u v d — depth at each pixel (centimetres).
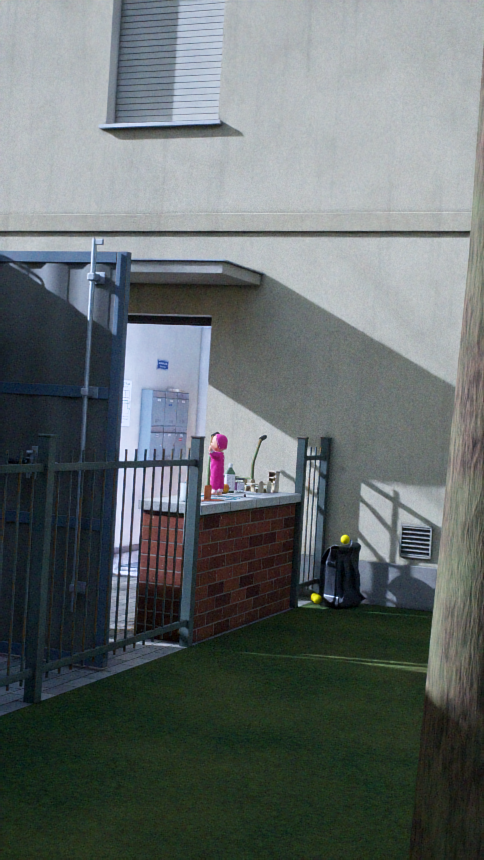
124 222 999.4
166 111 1004.9
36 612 558.1
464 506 357.3
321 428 935.9
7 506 656.3
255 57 960.3
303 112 944.6
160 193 990.1
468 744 353.3
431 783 359.6
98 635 633.4
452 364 898.4
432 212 902.9
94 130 1013.8
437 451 901.8
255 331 957.4
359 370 925.1
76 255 641.3
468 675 354.1
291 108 948.4
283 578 861.9
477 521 354.6
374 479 919.6
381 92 921.3
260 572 819.8
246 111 962.6
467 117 896.5
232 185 966.3
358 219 924.3
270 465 951.3
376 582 916.8
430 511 903.2
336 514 930.5
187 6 998.9
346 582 889.3
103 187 1010.0
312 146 941.5
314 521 937.1
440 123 904.0
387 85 919.6
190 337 1256.7
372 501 920.0
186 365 1251.9
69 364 644.2
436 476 901.8
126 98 1019.1
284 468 946.9
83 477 591.9
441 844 356.7
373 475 919.9
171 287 985.4
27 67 1039.1
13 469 533.9
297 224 942.7
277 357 950.2
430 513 903.2
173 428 1204.9
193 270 895.6
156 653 688.4
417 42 911.3
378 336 919.8
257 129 958.9
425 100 908.5
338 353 931.5
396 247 915.4
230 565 770.8
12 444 655.9
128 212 1000.9
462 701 354.8
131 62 1017.7
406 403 911.0
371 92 924.3
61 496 645.0
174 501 732.8
